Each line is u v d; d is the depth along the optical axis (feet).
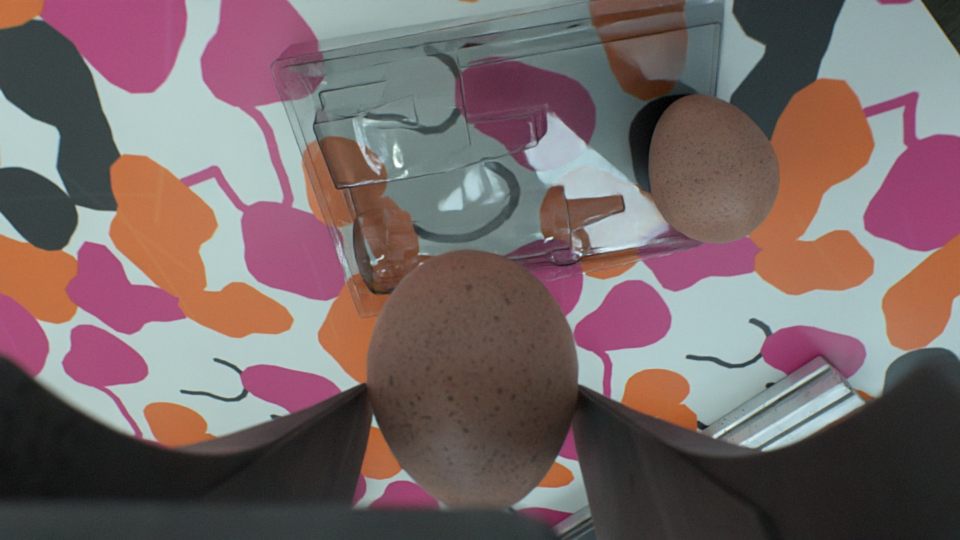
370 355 0.410
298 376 1.243
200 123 0.914
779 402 1.197
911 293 1.075
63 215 1.020
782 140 0.907
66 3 0.814
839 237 1.008
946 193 0.954
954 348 1.152
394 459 1.405
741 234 0.787
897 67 0.838
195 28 0.830
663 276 1.066
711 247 1.026
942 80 0.847
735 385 1.228
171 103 0.896
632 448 0.310
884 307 1.096
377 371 0.392
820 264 1.042
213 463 0.207
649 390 1.243
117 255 1.068
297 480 0.291
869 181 0.944
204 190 0.984
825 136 0.902
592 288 1.086
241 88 0.879
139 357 1.221
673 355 1.181
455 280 0.383
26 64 0.866
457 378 0.355
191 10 0.816
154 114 0.907
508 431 0.364
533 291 0.400
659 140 0.778
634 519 0.310
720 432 1.263
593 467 0.399
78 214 1.018
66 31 0.837
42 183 0.983
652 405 1.270
